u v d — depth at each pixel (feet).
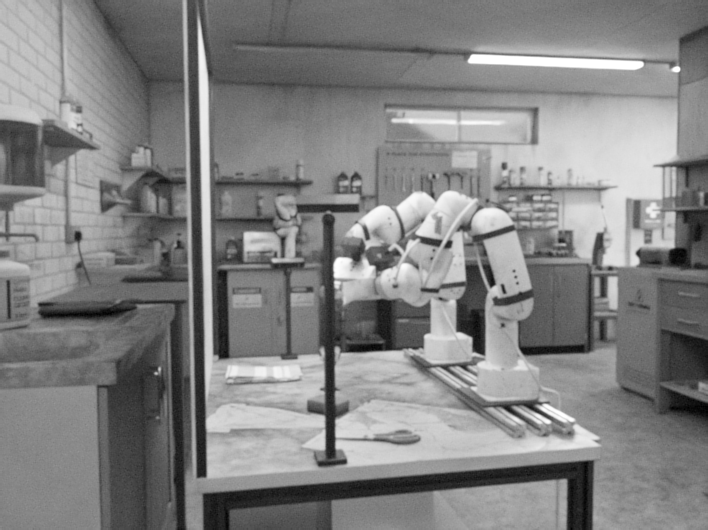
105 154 13.035
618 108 21.207
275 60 16.675
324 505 5.597
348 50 15.428
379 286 5.187
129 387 5.063
